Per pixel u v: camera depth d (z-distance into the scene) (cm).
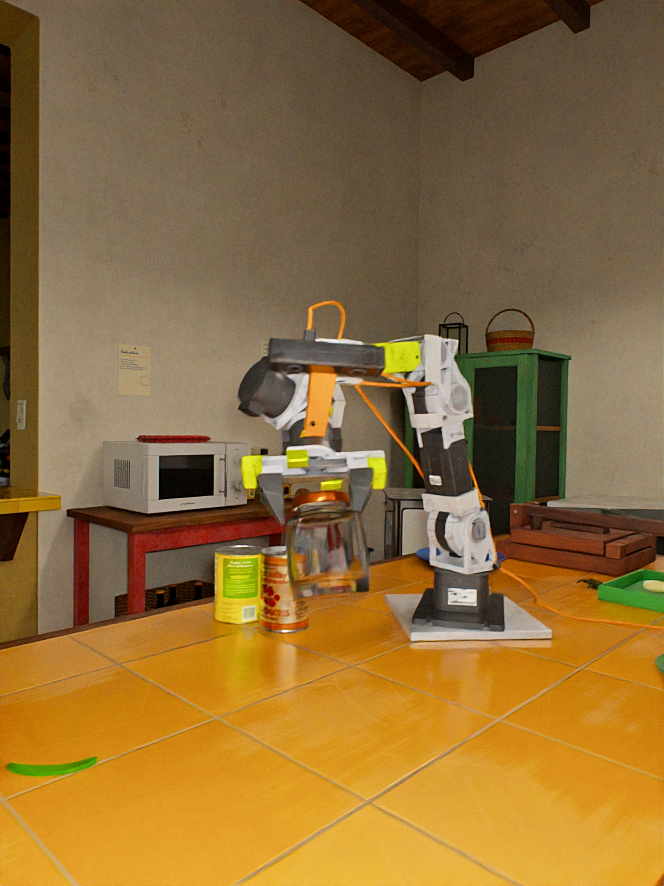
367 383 81.1
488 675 75.7
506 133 370.5
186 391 292.1
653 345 316.0
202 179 295.1
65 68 248.7
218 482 255.5
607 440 331.9
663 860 43.5
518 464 321.1
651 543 141.2
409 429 368.3
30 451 250.3
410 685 72.4
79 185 254.0
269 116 322.5
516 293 366.9
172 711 65.0
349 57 363.1
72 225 252.4
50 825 46.3
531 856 43.7
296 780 52.7
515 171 366.7
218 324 303.8
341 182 361.3
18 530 228.6
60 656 79.8
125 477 244.7
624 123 324.7
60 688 70.2
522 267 364.2
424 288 411.7
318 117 347.0
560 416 344.4
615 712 66.3
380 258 387.6
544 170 354.6
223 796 50.3
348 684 72.5
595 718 64.8
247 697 68.6
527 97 361.2
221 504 256.9
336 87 356.3
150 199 276.4
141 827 46.2
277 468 71.3
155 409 281.0
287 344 66.5
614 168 328.3
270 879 41.1
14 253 260.2
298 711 65.4
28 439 251.6
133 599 221.2
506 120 370.4
